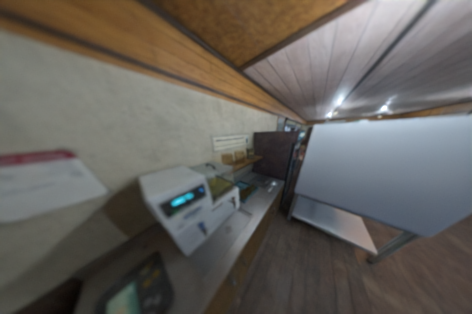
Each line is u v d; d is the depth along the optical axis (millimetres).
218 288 430
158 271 467
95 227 446
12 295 338
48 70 295
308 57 738
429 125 493
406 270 873
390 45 640
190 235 488
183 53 534
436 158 515
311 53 701
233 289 630
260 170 1485
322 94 1536
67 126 338
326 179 878
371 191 721
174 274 458
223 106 835
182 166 627
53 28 282
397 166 604
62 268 404
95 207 432
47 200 342
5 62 255
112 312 362
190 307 369
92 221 435
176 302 381
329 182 872
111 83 384
